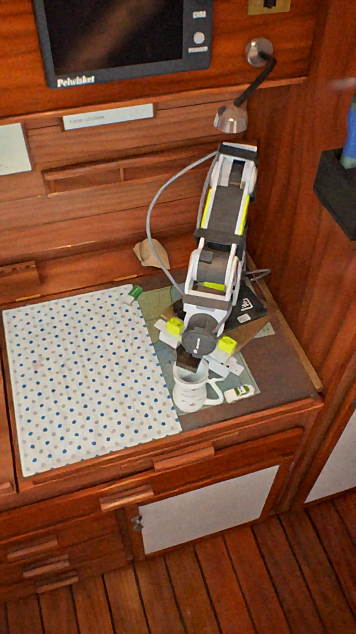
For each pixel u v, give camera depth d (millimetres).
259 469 1380
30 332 1286
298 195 1116
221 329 933
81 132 1198
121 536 1457
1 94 833
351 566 1774
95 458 1057
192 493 1378
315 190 889
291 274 1238
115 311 1332
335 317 1080
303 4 866
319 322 1155
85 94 876
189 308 916
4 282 1337
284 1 850
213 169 950
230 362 1036
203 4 784
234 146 971
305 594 1718
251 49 888
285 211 1194
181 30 819
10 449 1098
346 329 1048
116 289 1380
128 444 1104
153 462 1103
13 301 1354
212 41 871
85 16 761
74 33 775
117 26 786
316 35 910
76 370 1217
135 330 1294
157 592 1717
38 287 1385
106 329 1295
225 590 1724
